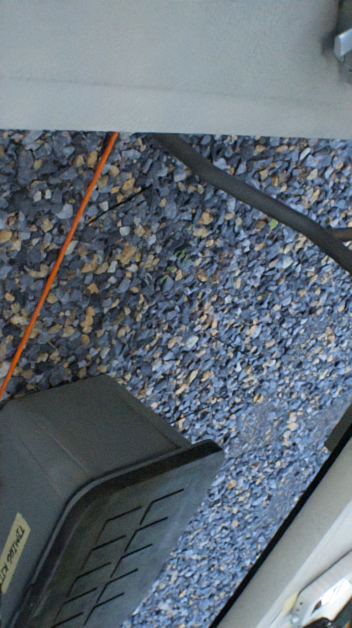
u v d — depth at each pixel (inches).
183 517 82.98
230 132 19.23
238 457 120.04
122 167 68.21
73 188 66.47
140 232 74.69
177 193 75.17
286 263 94.05
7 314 70.05
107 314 79.02
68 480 72.00
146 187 71.12
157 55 16.23
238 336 98.05
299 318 105.41
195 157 51.57
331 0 18.46
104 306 78.12
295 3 17.78
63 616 79.78
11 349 73.33
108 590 82.70
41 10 13.90
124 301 79.50
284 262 93.78
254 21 17.34
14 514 77.08
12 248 65.84
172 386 95.10
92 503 69.28
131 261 76.36
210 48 17.03
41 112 15.29
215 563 142.76
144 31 15.64
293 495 146.23
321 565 49.32
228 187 51.13
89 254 72.61
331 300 108.12
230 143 75.41
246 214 83.70
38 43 14.29
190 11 16.04
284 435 126.23
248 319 96.75
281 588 47.78
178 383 95.76
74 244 70.36
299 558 46.86
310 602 49.63
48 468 73.18
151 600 134.36
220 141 73.53
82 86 15.59
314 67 19.59
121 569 81.43
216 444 79.05
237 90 18.37
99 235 71.53
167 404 97.03
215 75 17.63
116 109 16.44
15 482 76.48
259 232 87.64
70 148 63.18
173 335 88.98
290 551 47.17
